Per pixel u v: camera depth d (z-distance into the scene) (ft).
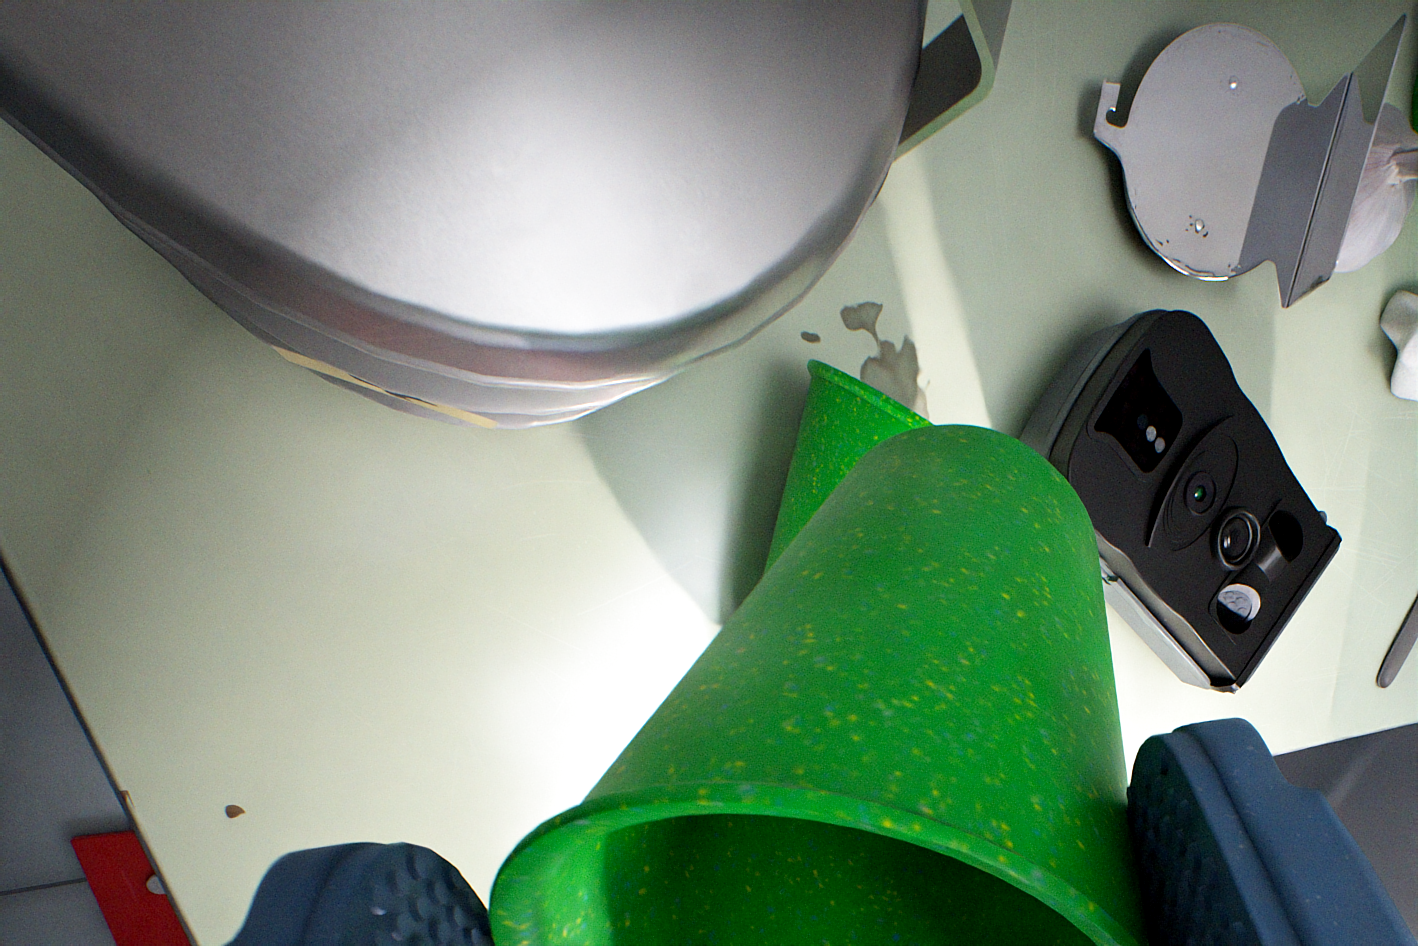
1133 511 1.178
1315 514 1.322
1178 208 1.161
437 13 0.385
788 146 0.466
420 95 0.394
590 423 1.000
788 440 1.101
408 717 1.022
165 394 0.837
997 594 0.393
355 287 0.412
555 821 0.296
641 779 0.307
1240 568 1.277
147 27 0.354
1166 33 1.133
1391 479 1.579
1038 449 1.162
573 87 0.415
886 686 0.328
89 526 0.846
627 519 1.051
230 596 0.911
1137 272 1.229
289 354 0.630
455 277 0.425
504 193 0.420
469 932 0.356
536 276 0.439
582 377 0.484
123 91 0.358
